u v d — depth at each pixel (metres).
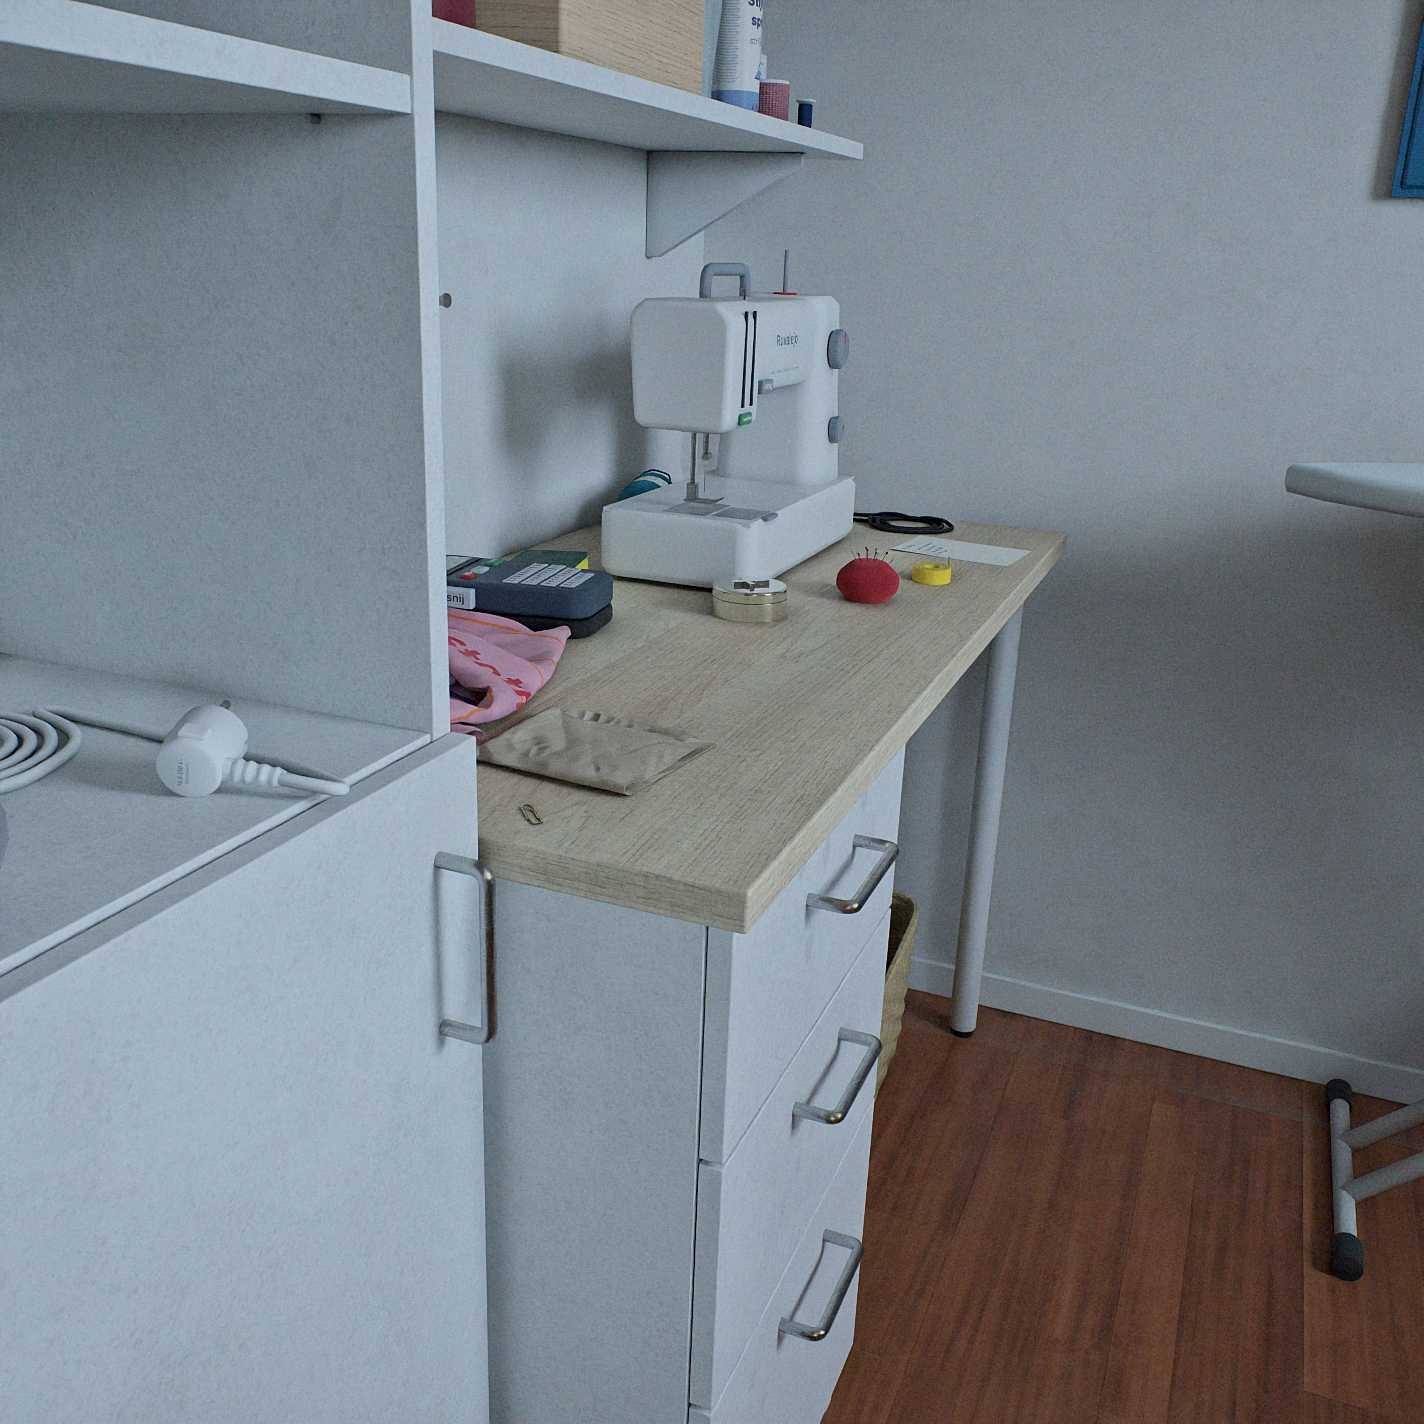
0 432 0.852
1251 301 1.706
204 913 0.601
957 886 2.086
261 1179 0.670
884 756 1.024
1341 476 1.460
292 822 0.670
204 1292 0.642
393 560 0.765
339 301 0.731
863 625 1.325
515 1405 0.972
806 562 1.585
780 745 0.995
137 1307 0.600
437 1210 0.842
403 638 0.778
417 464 0.741
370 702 0.800
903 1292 1.524
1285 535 1.768
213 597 0.823
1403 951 1.860
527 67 0.998
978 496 1.905
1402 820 1.812
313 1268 0.725
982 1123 1.828
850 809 1.001
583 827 0.842
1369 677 1.778
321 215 0.720
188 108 0.703
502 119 1.383
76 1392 0.573
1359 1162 1.778
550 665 1.126
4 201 0.799
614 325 1.734
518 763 0.921
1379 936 1.866
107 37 0.508
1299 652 1.802
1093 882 2.001
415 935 0.768
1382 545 1.728
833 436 1.643
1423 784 1.789
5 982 0.519
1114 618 1.881
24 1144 0.526
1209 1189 1.715
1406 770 1.792
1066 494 1.859
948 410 1.888
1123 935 2.006
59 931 0.553
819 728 1.033
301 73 0.606
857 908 0.919
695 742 0.991
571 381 1.651
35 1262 0.540
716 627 1.298
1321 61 1.606
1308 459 1.732
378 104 0.659
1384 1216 1.678
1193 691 1.868
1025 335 1.821
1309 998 1.927
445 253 1.367
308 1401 0.740
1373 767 1.807
